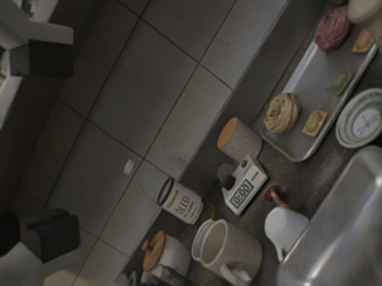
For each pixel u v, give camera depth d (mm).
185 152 823
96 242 875
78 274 901
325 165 443
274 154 609
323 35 569
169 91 776
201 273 630
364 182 335
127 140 800
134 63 750
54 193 821
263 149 666
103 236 869
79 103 763
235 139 658
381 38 352
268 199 519
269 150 637
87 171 813
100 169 815
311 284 347
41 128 747
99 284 915
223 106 784
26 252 89
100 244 876
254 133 686
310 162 483
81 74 745
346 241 334
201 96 787
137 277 893
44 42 80
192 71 768
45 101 662
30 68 77
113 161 812
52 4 440
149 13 722
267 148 650
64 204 832
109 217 856
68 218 98
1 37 78
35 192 815
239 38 757
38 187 812
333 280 322
